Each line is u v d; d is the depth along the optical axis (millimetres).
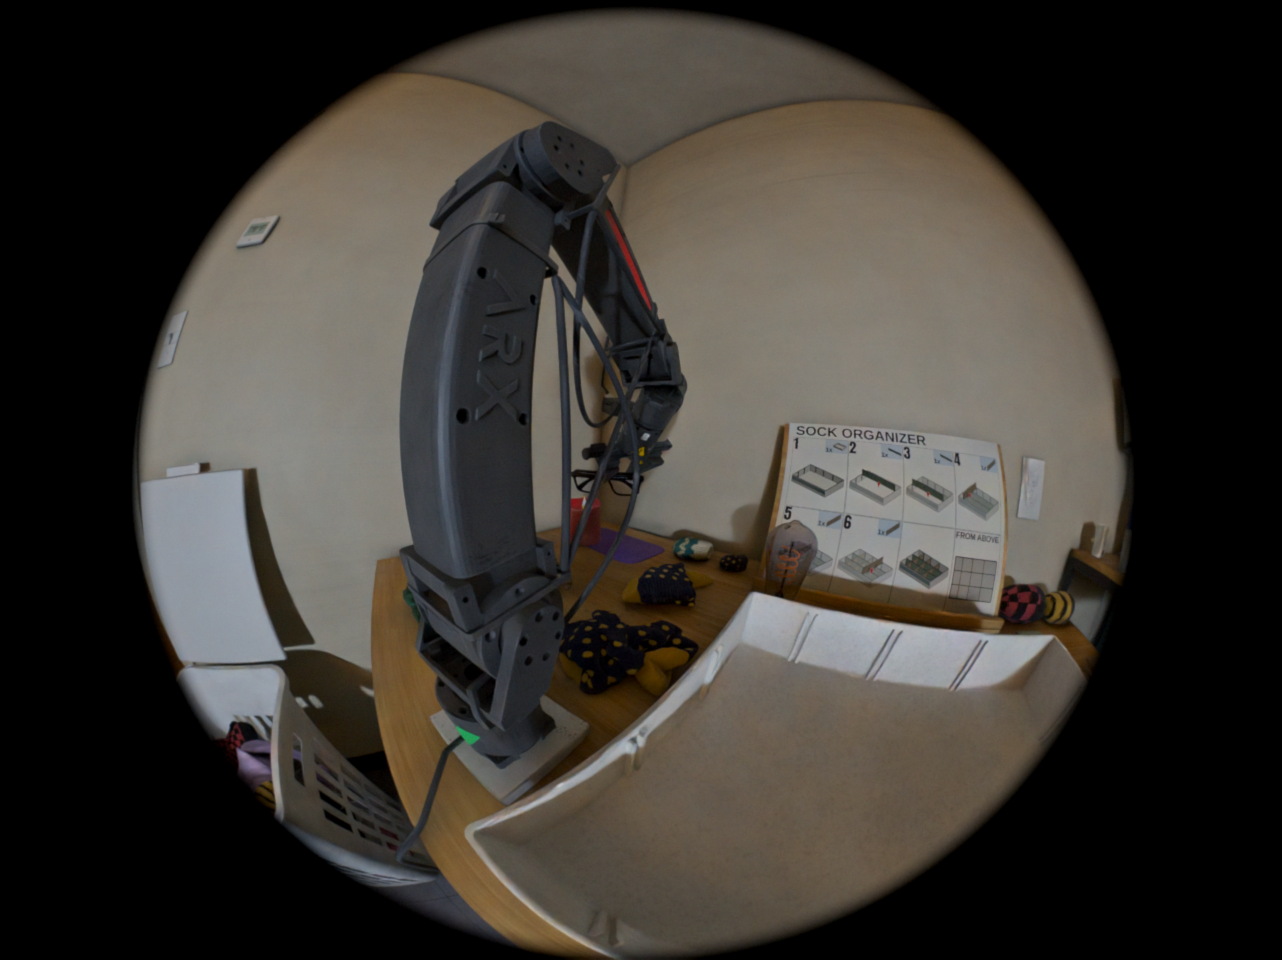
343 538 280
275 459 159
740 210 381
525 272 81
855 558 278
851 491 311
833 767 62
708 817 53
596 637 202
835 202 220
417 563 83
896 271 209
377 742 208
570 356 643
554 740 105
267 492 147
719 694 161
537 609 98
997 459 136
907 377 263
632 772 87
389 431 344
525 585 103
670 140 395
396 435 356
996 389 128
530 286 86
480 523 85
